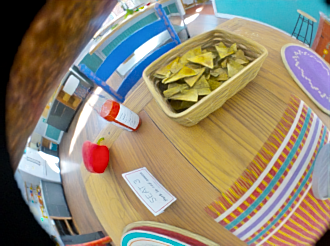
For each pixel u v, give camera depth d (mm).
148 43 1566
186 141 203
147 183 170
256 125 174
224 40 235
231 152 171
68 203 1107
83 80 1905
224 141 182
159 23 347
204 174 170
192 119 178
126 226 148
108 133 279
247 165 154
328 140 92
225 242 99
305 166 106
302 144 125
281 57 207
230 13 1601
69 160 1575
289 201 94
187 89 186
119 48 329
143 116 259
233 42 216
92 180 234
